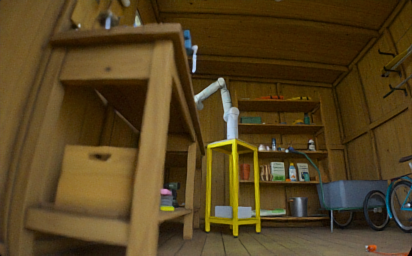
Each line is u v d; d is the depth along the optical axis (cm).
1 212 61.3
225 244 146.7
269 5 223.8
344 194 197.3
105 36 80.3
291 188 295.9
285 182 261.3
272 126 291.3
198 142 217.1
